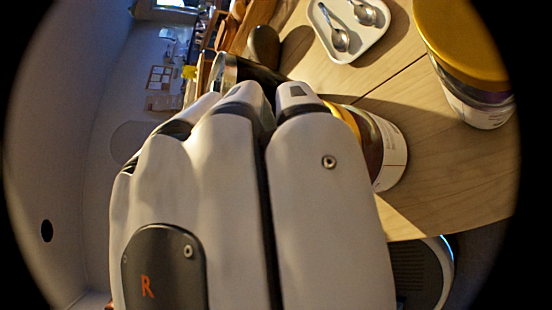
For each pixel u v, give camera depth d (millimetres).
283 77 204
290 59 313
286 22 326
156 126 3138
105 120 2665
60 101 1342
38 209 906
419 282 388
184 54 3954
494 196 56
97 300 1376
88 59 1829
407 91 135
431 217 109
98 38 1914
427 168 118
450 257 338
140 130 2964
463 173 86
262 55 318
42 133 1040
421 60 115
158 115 3229
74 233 1665
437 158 110
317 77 251
